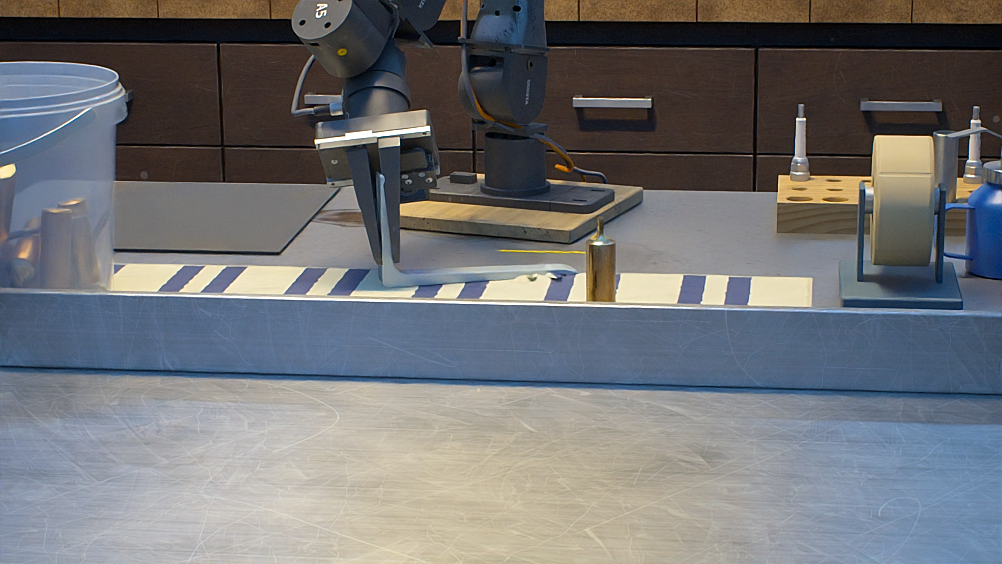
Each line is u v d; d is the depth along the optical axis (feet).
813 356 5.272
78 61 12.319
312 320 5.413
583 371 5.356
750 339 5.282
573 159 12.095
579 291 6.309
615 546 4.336
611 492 4.630
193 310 5.447
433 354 5.395
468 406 5.202
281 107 12.234
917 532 4.389
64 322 5.499
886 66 11.747
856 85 11.793
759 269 6.539
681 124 11.969
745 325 5.274
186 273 6.560
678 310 5.287
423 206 7.170
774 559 4.261
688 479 4.701
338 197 7.548
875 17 11.583
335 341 5.419
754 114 11.965
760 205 7.357
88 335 5.499
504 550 4.322
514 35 6.982
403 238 6.965
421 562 4.267
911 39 11.754
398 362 5.412
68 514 4.541
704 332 5.292
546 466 4.791
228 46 12.186
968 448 4.873
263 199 7.479
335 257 6.738
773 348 5.280
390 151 6.268
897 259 6.111
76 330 5.500
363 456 4.867
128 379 5.440
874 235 6.049
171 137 12.361
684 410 5.154
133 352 5.495
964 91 11.727
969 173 7.176
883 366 5.256
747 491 4.626
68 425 5.099
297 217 7.213
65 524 4.486
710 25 11.874
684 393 5.280
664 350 5.316
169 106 12.317
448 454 4.874
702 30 11.886
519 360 5.370
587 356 5.345
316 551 4.328
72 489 4.685
